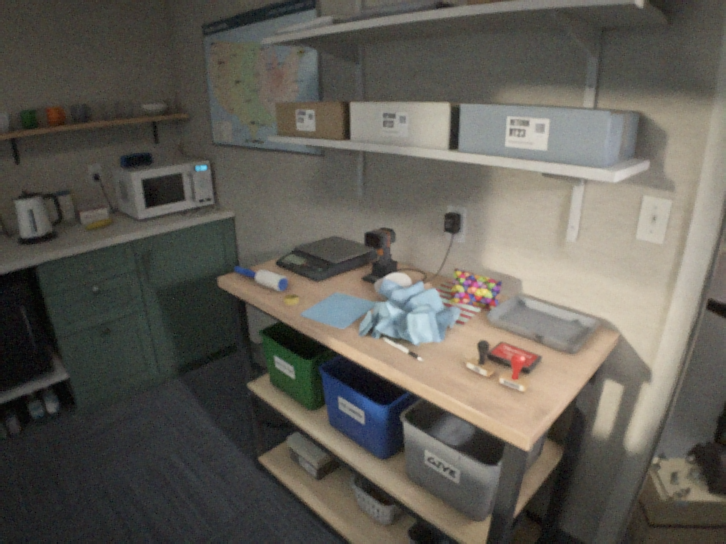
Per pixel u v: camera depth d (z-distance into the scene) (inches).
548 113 34.95
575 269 48.29
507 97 48.26
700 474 55.23
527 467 49.98
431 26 43.54
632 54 38.09
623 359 46.86
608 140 32.58
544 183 48.15
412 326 43.81
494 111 38.12
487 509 43.80
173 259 91.31
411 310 49.79
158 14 95.38
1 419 85.93
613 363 47.81
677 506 53.17
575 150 34.35
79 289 79.15
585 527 55.62
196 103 97.34
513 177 50.58
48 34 81.38
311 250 66.17
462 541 42.79
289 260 65.29
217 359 108.36
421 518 46.64
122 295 85.59
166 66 100.30
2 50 76.47
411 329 43.76
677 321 41.28
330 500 65.63
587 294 48.03
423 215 61.47
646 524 56.15
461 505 45.14
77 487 70.78
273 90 76.14
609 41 39.15
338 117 51.60
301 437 72.32
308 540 63.00
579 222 46.55
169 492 70.87
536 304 51.02
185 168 93.49
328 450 56.45
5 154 82.31
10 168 83.67
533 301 51.23
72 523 63.97
